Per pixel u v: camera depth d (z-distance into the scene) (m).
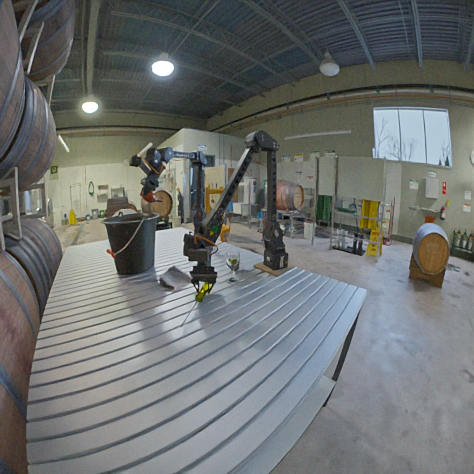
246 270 0.937
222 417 0.277
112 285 0.729
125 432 0.214
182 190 6.336
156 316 0.568
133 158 0.773
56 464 0.095
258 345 0.466
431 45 1.723
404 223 4.112
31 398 0.176
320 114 5.717
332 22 2.815
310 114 6.021
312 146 6.230
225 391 0.334
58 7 0.387
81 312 0.518
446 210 2.989
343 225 5.761
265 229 0.904
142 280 0.800
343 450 0.546
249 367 0.404
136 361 0.384
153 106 8.278
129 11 2.431
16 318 0.347
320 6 2.426
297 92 6.216
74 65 3.470
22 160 0.614
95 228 5.806
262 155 8.158
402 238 4.202
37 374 0.239
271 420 0.267
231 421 0.269
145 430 0.232
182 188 6.320
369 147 4.638
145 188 0.820
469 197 2.321
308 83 5.764
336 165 3.408
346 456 0.509
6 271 0.399
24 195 3.025
